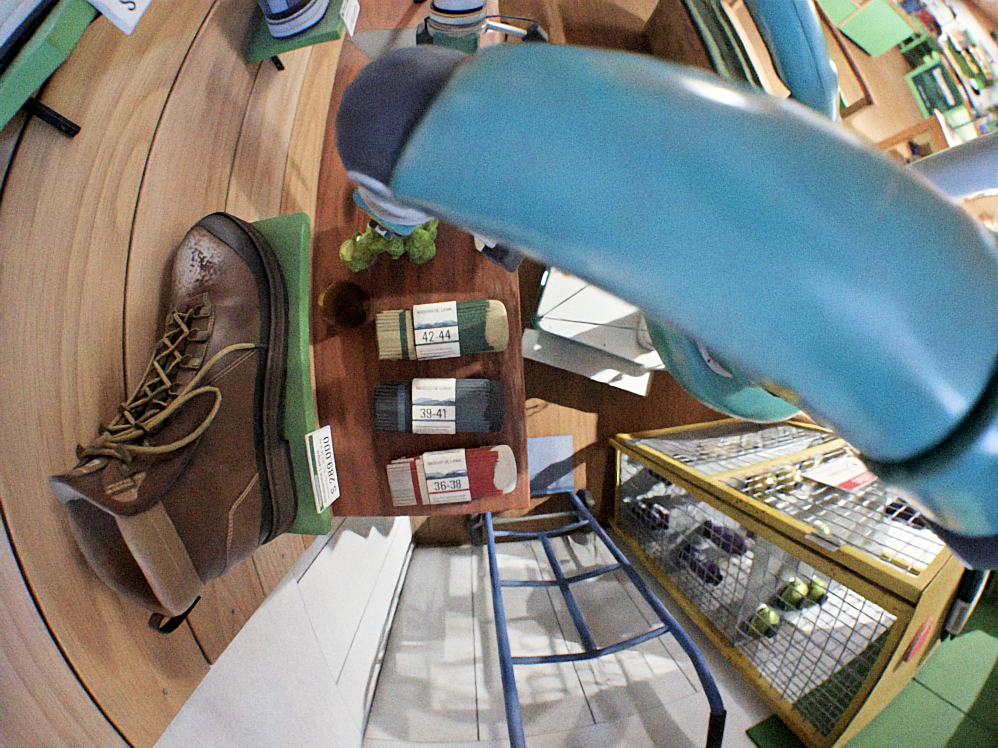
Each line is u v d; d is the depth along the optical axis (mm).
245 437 224
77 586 90
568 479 1467
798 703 382
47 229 88
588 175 66
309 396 300
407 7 578
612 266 77
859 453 73
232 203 324
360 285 599
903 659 204
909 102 1901
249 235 244
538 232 85
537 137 69
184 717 133
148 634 137
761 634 518
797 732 302
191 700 154
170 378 179
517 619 923
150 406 164
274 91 360
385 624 826
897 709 201
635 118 57
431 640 827
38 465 86
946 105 1450
